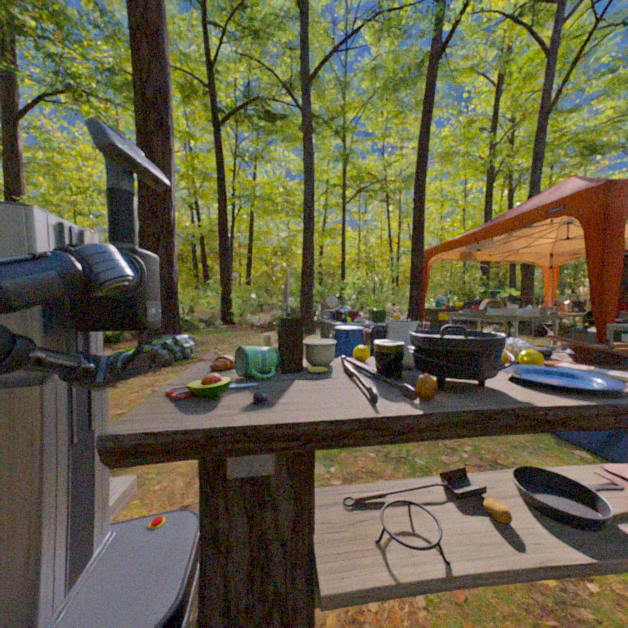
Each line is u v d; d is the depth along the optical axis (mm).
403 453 1741
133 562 780
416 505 812
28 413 586
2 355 420
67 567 687
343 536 752
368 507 856
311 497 707
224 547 608
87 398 738
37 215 595
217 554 614
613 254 2441
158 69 4029
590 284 2536
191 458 477
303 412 520
